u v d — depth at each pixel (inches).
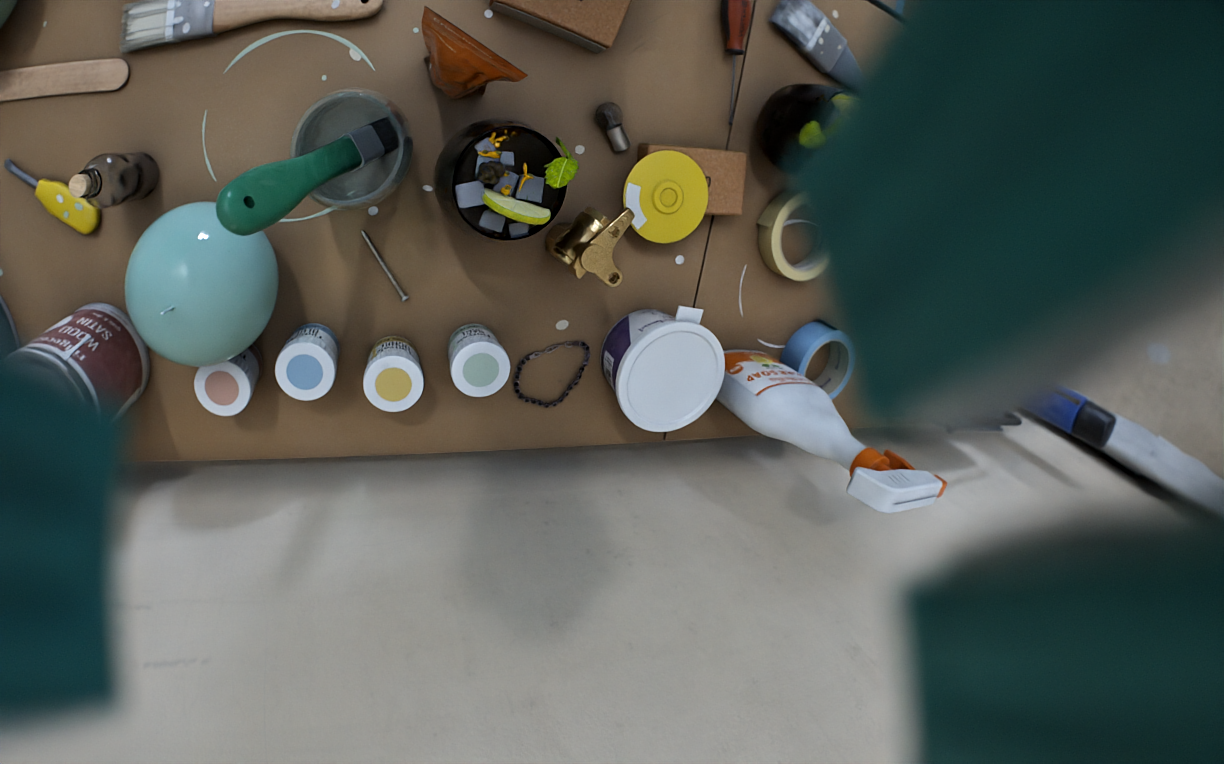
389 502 17.57
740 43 15.72
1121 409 50.85
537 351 19.22
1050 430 41.34
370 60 12.37
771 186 19.87
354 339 16.18
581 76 15.16
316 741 8.98
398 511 17.24
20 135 7.57
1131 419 49.45
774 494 22.89
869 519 22.08
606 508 19.89
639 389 18.45
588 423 21.59
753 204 19.94
